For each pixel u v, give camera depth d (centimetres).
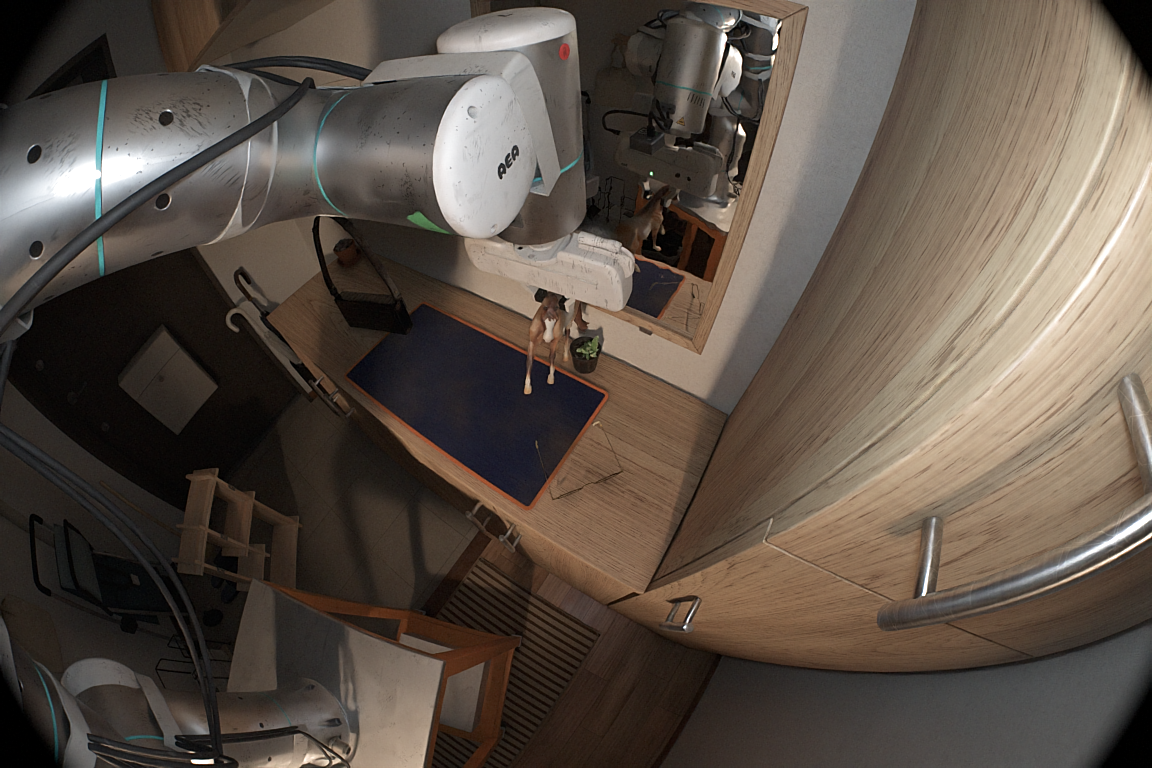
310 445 165.5
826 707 48.0
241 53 59.5
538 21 16.2
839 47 22.0
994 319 6.6
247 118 10.8
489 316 87.2
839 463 14.8
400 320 78.9
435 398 73.2
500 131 17.2
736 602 32.9
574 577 93.6
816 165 33.4
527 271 41.4
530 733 99.6
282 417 174.3
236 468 153.7
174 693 14.6
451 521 148.3
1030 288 5.2
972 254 8.2
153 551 12.4
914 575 13.5
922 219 13.1
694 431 70.1
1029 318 5.0
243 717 20.6
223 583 117.2
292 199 18.1
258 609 44.1
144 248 9.3
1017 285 5.6
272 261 128.1
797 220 39.7
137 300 80.6
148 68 35.5
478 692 85.8
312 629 44.1
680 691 109.3
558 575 118.3
